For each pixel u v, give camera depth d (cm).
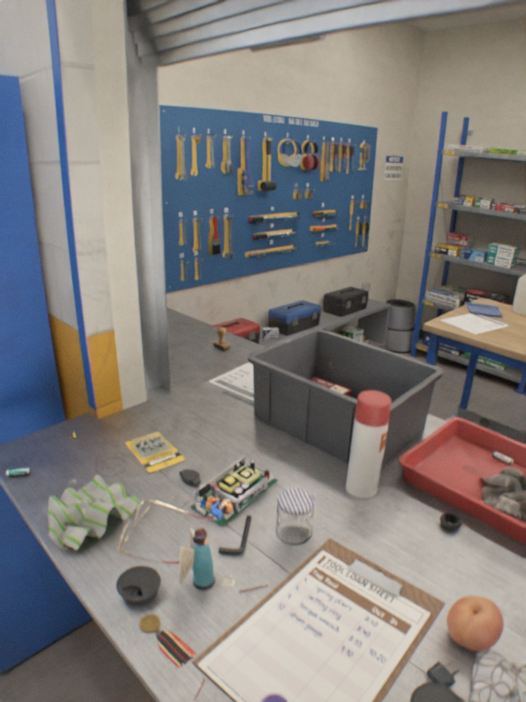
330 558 80.7
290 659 62.9
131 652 63.3
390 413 96.3
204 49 88.6
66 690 144.2
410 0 58.9
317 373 141.4
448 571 78.4
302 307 331.6
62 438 112.6
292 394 112.4
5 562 135.2
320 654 63.7
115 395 123.7
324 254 358.4
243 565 79.5
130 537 84.2
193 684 59.5
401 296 454.9
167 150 239.2
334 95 315.0
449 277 414.0
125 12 93.2
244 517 90.5
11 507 131.8
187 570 72.8
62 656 155.1
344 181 348.7
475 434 113.6
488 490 95.5
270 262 320.1
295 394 111.7
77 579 74.6
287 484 100.1
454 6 55.4
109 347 118.1
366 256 402.7
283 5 72.0
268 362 124.3
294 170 308.7
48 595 150.4
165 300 126.0
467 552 82.3
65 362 128.8
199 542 70.8
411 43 357.6
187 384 141.1
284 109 287.9
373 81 339.3
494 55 332.2
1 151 102.3
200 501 93.8
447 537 85.9
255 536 85.9
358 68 323.2
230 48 83.8
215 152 260.7
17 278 114.7
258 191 292.6
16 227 110.5
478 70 343.6
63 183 99.6
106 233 107.9
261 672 61.0
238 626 67.9
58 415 134.9
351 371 132.8
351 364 132.1
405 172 407.2
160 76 223.9
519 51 319.7
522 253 362.5
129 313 119.3
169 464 104.9
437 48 360.0
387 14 61.7
